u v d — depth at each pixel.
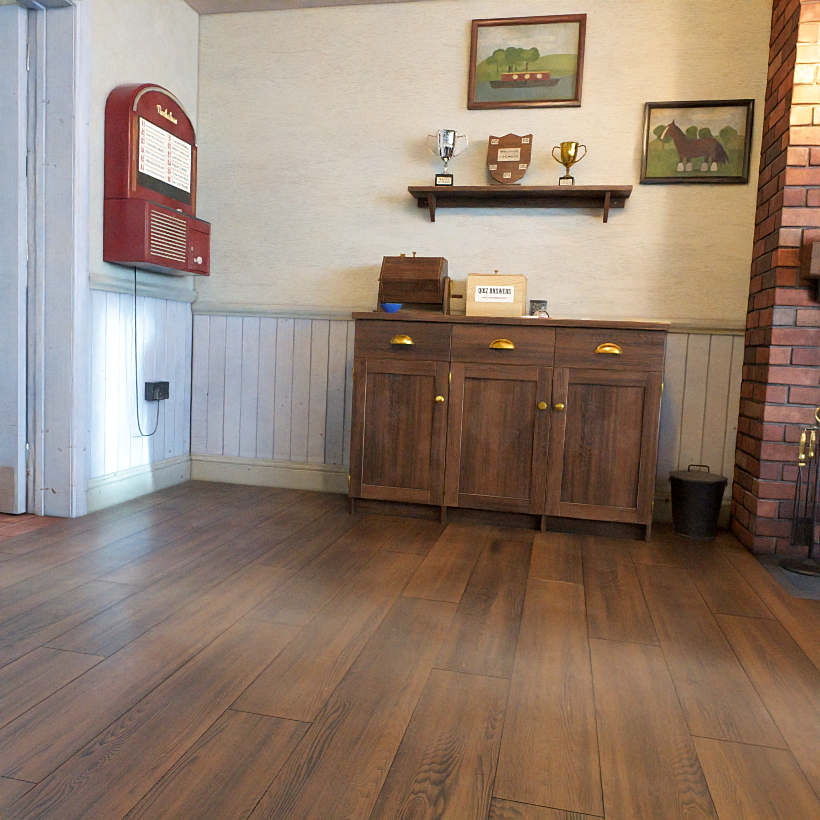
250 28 3.580
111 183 2.970
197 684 1.557
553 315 3.338
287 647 1.767
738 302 3.174
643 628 1.997
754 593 2.345
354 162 3.512
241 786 1.208
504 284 3.147
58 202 2.814
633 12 3.185
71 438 2.882
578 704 1.545
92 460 3.023
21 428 2.890
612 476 2.919
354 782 1.233
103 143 2.963
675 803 1.216
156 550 2.518
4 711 1.411
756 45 3.087
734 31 3.102
